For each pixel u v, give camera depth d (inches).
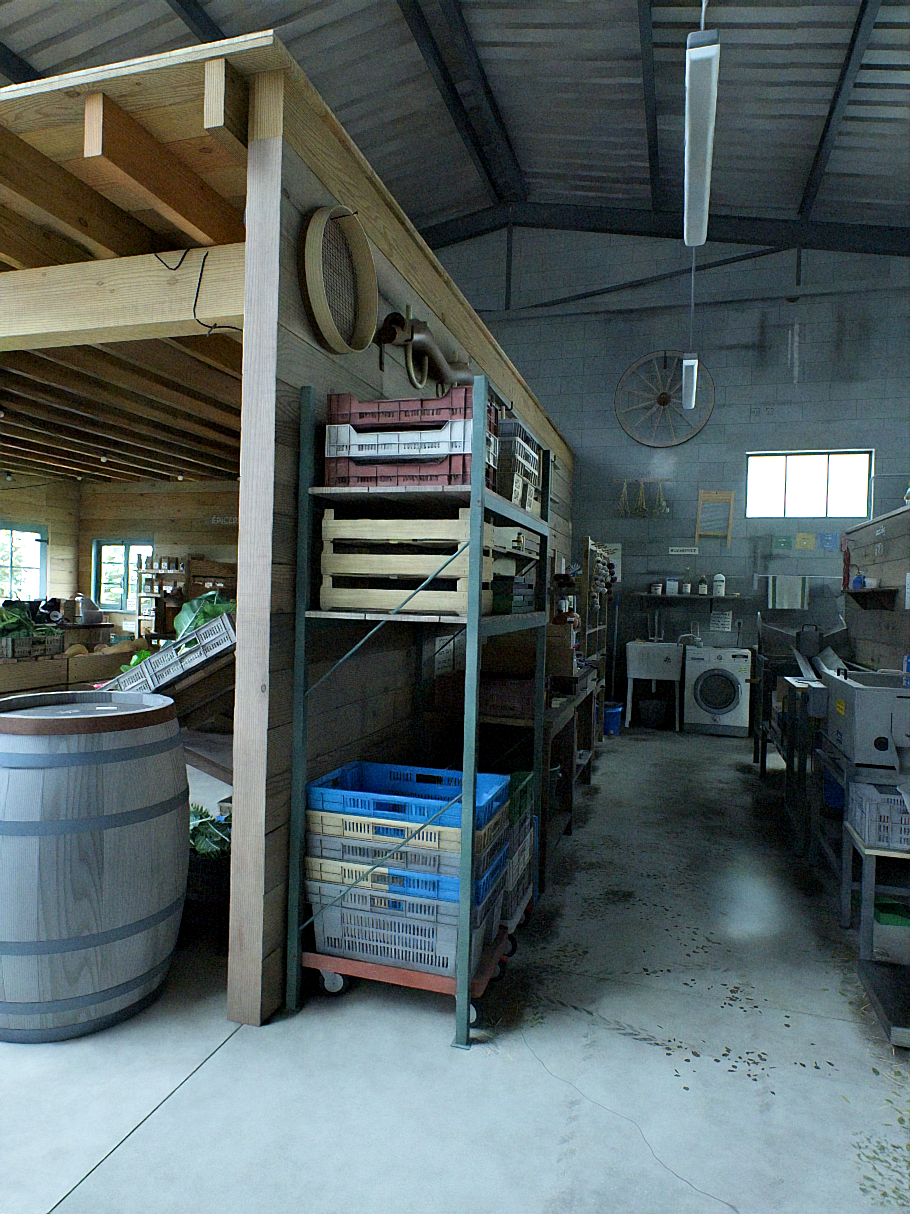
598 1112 76.78
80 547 406.45
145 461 344.89
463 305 160.08
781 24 211.57
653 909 127.23
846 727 127.52
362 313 109.30
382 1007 95.02
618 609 324.69
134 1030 88.67
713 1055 86.93
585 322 328.35
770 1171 69.48
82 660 191.95
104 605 406.14
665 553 318.92
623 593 324.05
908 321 292.12
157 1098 77.05
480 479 86.42
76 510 405.24
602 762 239.01
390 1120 74.79
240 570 90.48
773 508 310.51
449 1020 92.55
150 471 375.47
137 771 89.26
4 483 361.09
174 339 164.39
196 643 108.71
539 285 334.19
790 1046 89.11
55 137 103.60
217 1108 75.82
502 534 197.91
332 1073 81.80
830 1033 92.03
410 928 95.98
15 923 82.91
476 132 293.07
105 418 245.43
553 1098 78.73
